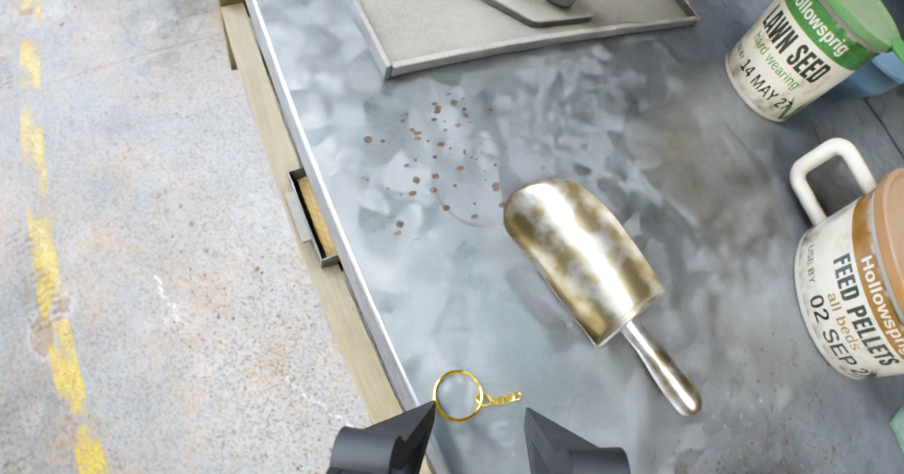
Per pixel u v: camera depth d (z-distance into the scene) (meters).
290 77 0.274
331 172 0.257
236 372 0.950
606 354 0.257
